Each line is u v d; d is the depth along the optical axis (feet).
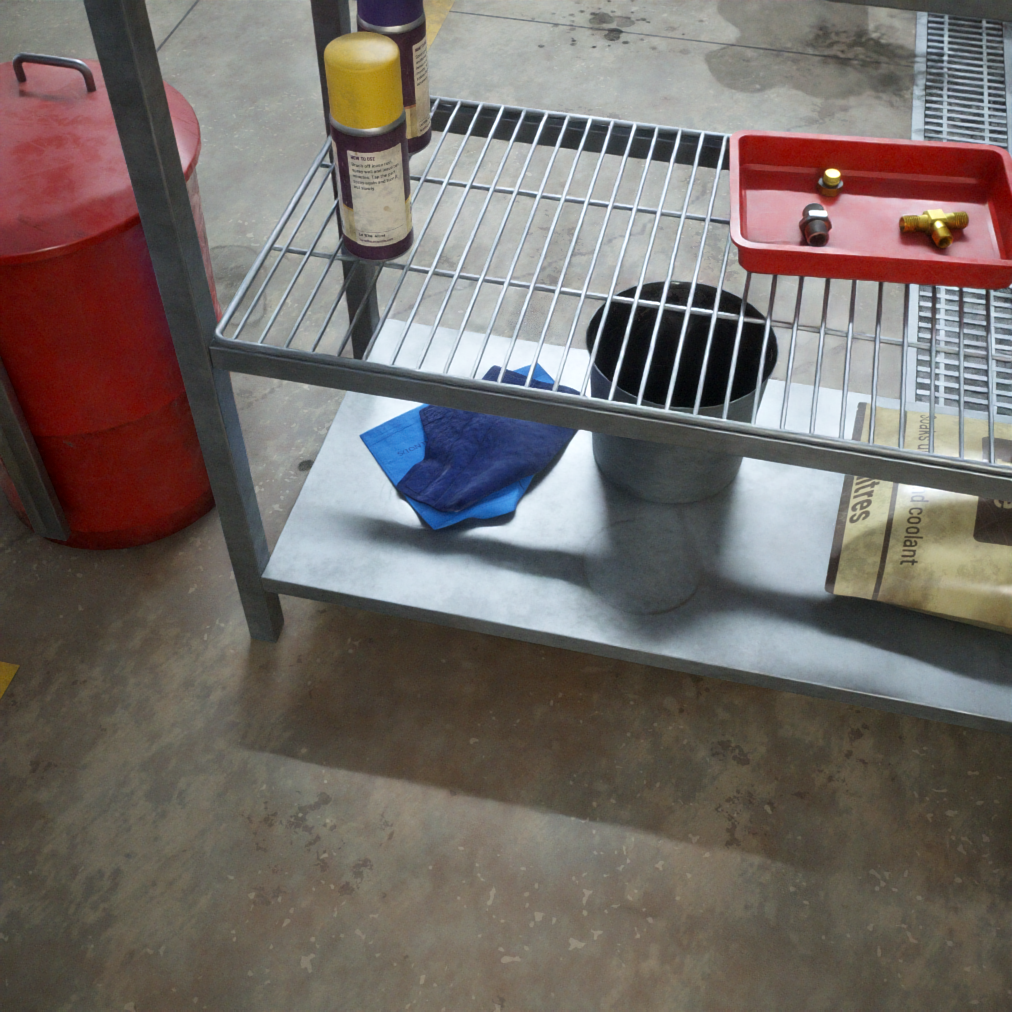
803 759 4.438
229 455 3.978
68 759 4.428
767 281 6.182
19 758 4.429
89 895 4.099
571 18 7.879
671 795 4.344
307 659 4.708
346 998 3.884
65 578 4.956
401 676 4.660
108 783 4.366
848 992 3.902
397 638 4.773
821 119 7.134
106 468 4.696
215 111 7.166
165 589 4.922
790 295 6.112
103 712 4.554
